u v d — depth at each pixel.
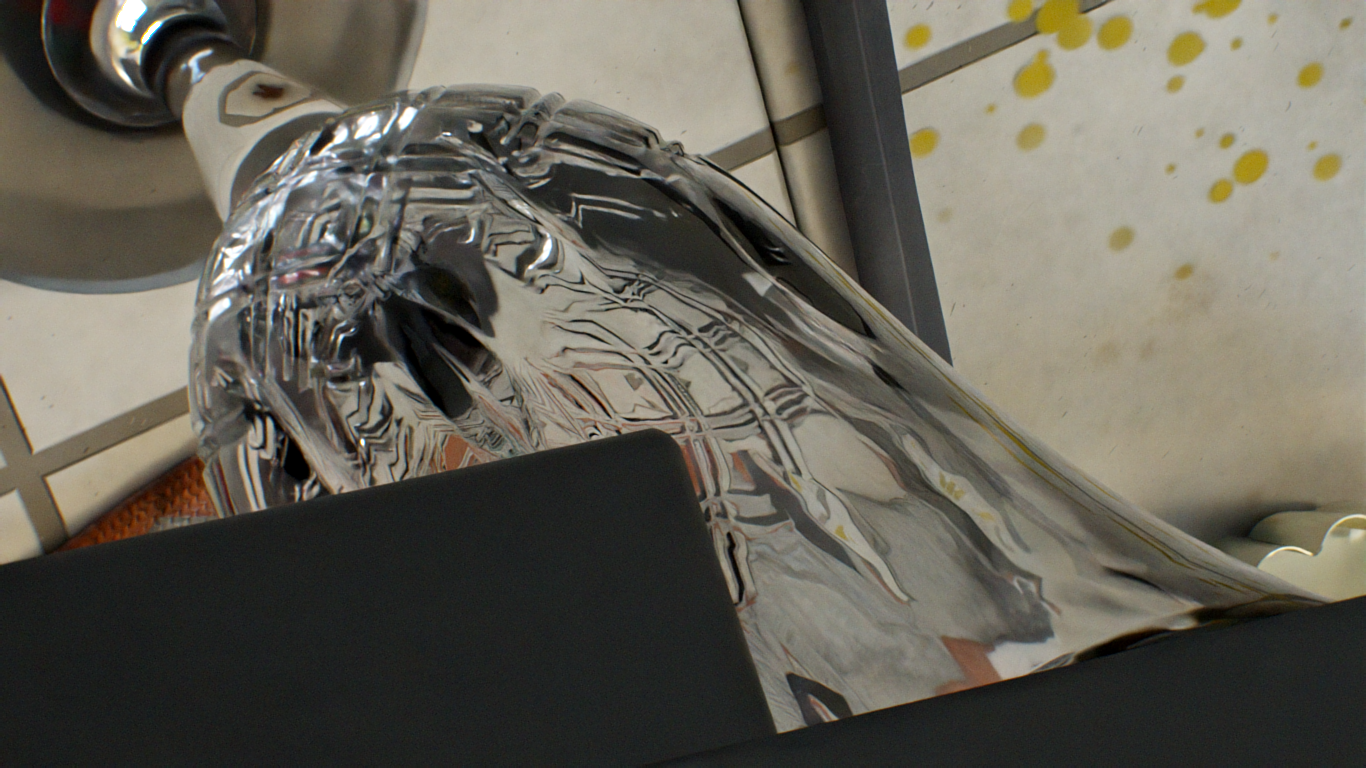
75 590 0.061
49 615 0.061
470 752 0.057
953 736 0.055
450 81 0.349
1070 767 0.055
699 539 0.062
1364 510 0.425
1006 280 0.396
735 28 0.363
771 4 0.364
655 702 0.058
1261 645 0.057
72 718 0.058
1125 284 0.406
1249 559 0.412
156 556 0.062
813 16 0.361
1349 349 0.429
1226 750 0.055
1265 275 0.417
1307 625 0.058
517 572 0.061
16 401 0.339
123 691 0.059
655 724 0.057
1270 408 0.426
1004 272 0.396
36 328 0.337
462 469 0.064
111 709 0.058
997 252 0.394
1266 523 0.428
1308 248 0.418
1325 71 0.408
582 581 0.061
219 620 0.060
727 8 0.362
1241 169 0.407
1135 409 0.415
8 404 0.339
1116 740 0.055
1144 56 0.393
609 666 0.059
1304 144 0.411
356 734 0.057
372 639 0.060
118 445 0.347
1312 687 0.056
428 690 0.058
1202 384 0.419
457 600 0.061
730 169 0.370
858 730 0.056
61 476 0.345
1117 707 0.056
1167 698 0.056
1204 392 0.420
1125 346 0.410
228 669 0.059
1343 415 0.433
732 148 0.369
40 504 0.345
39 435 0.342
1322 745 0.055
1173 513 0.425
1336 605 0.058
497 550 0.062
